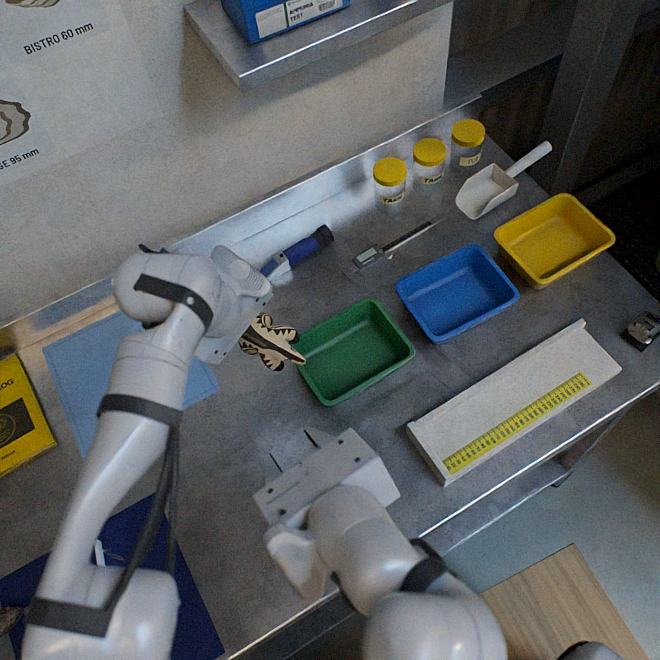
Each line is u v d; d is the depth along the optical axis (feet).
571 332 3.600
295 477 2.117
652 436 6.361
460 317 3.786
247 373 3.705
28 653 1.480
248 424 3.545
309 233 4.193
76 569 1.605
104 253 4.113
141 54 3.214
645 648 5.441
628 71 6.944
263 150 4.157
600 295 3.814
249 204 4.008
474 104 4.391
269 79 2.937
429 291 3.891
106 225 3.944
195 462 3.454
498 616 3.170
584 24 4.110
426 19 4.035
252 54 2.907
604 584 5.712
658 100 7.827
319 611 5.210
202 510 3.320
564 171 5.144
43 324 3.819
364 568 1.641
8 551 3.279
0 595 3.170
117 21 3.024
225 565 3.175
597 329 3.701
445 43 4.286
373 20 2.993
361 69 4.068
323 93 4.054
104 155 3.552
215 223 3.949
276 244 4.165
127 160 3.658
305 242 4.013
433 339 3.536
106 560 3.220
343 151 4.576
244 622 3.038
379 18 3.002
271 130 4.061
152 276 1.971
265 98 3.841
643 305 3.761
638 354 3.605
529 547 5.910
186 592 3.120
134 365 1.840
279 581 3.121
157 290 1.947
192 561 3.195
